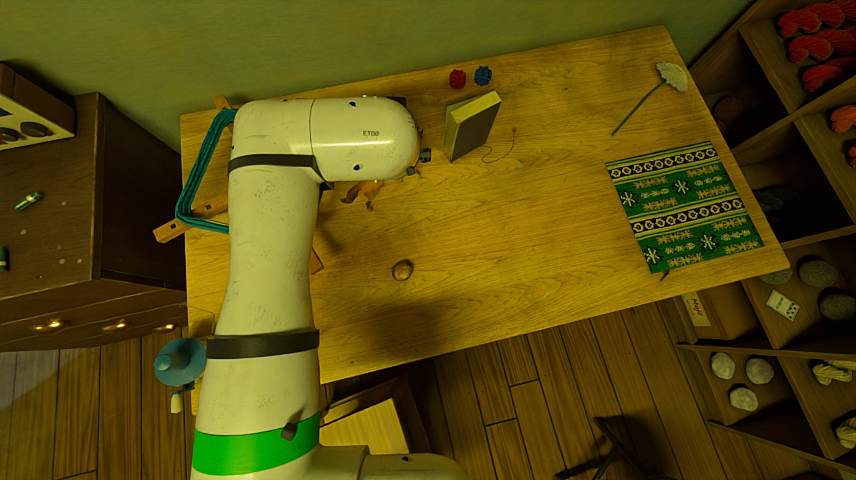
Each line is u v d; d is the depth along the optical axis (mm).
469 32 856
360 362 730
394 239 805
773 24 965
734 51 1087
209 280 776
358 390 1451
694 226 817
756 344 1191
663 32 979
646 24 975
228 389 325
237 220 372
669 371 1481
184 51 728
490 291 774
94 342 1322
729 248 802
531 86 925
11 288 649
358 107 389
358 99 400
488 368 1480
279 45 767
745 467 1384
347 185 842
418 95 915
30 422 1409
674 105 912
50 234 679
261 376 332
